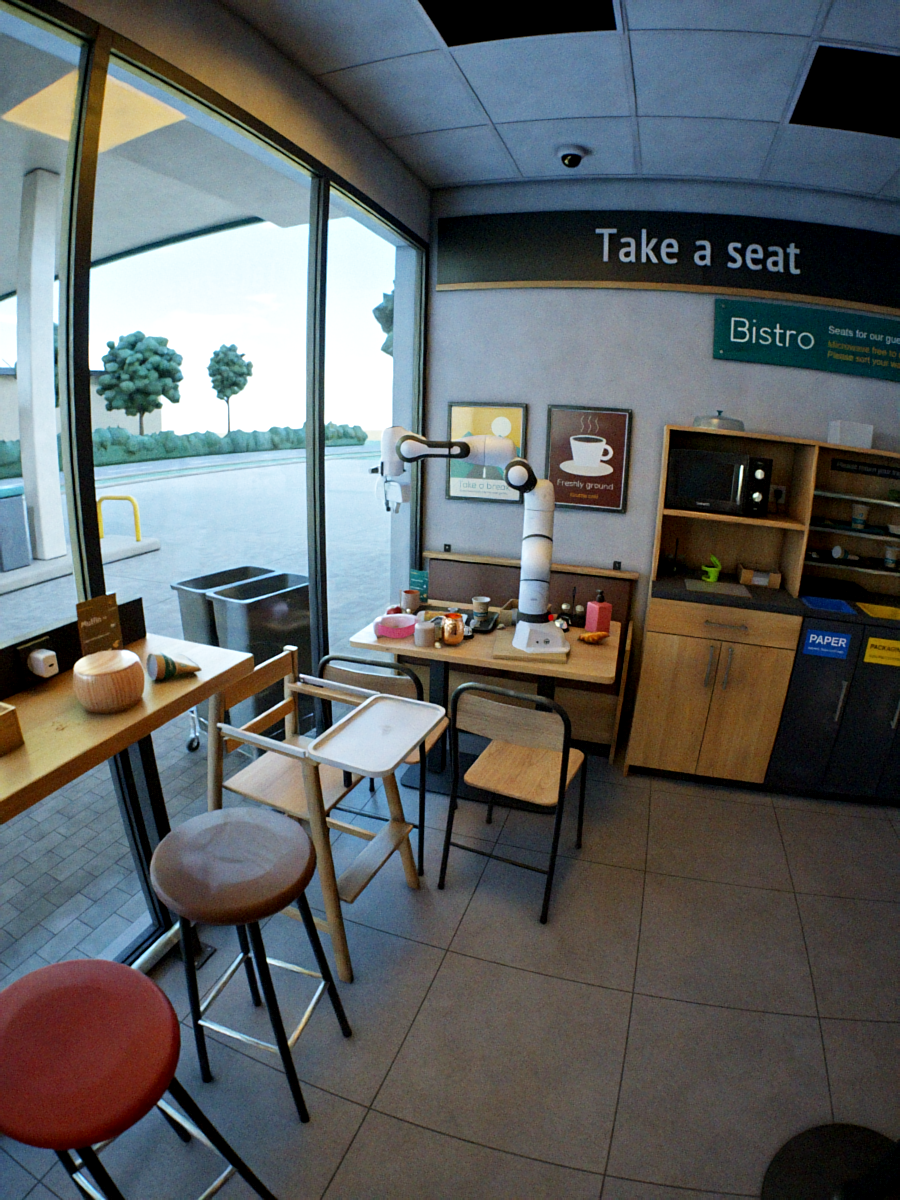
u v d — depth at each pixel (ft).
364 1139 3.663
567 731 5.421
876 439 7.883
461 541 10.808
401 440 6.698
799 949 5.378
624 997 5.053
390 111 6.351
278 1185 3.207
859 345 7.530
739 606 7.659
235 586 8.557
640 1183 3.221
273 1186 3.194
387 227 8.145
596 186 8.234
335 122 6.080
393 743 5.038
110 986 2.456
